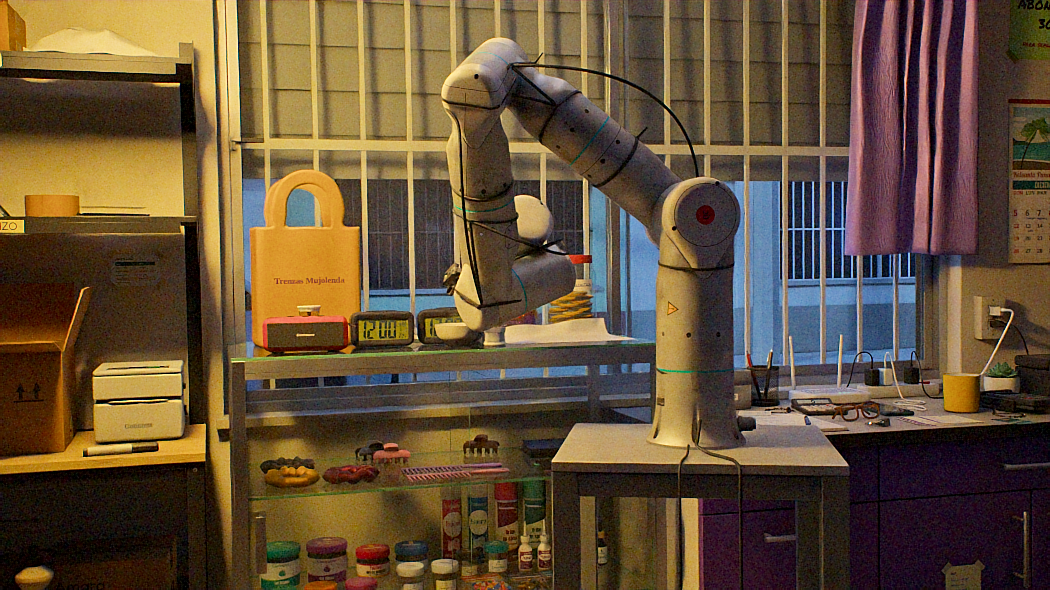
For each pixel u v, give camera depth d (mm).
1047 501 2550
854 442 2386
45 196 2315
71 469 2080
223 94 2619
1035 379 2821
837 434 2375
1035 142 3164
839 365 2948
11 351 2115
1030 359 2839
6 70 2324
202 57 2551
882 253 3018
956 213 3060
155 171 2532
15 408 2145
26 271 2467
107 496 2530
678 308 1745
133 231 2244
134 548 2331
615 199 1829
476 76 1717
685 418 1744
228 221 2632
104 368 2293
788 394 2956
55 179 2476
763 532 2359
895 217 3017
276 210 2389
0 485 2057
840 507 1593
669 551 2488
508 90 1753
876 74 2985
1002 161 3144
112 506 2534
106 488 2529
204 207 2564
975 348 3143
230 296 2640
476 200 1825
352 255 2455
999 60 3129
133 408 2263
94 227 2224
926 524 2467
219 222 2628
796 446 1748
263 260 2387
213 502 2593
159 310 2545
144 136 2523
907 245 3079
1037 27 3156
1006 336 3169
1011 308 3170
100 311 2511
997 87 3130
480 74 1709
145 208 2529
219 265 2578
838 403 2812
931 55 3044
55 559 2259
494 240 1867
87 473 2096
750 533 2351
